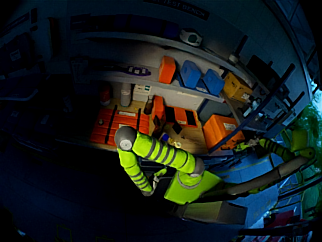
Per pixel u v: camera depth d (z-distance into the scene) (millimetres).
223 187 670
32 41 328
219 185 709
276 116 1681
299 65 647
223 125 1191
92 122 947
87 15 460
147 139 452
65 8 331
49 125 863
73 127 786
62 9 324
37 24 245
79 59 736
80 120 916
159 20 502
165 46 784
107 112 1033
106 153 1208
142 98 1243
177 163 499
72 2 310
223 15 536
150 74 838
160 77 778
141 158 1061
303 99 1204
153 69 920
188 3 486
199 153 1063
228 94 986
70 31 515
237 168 2133
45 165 1104
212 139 1217
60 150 1380
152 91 1176
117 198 1299
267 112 1581
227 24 584
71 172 1267
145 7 513
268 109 1474
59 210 813
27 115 773
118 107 1138
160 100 1139
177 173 736
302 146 149
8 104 635
